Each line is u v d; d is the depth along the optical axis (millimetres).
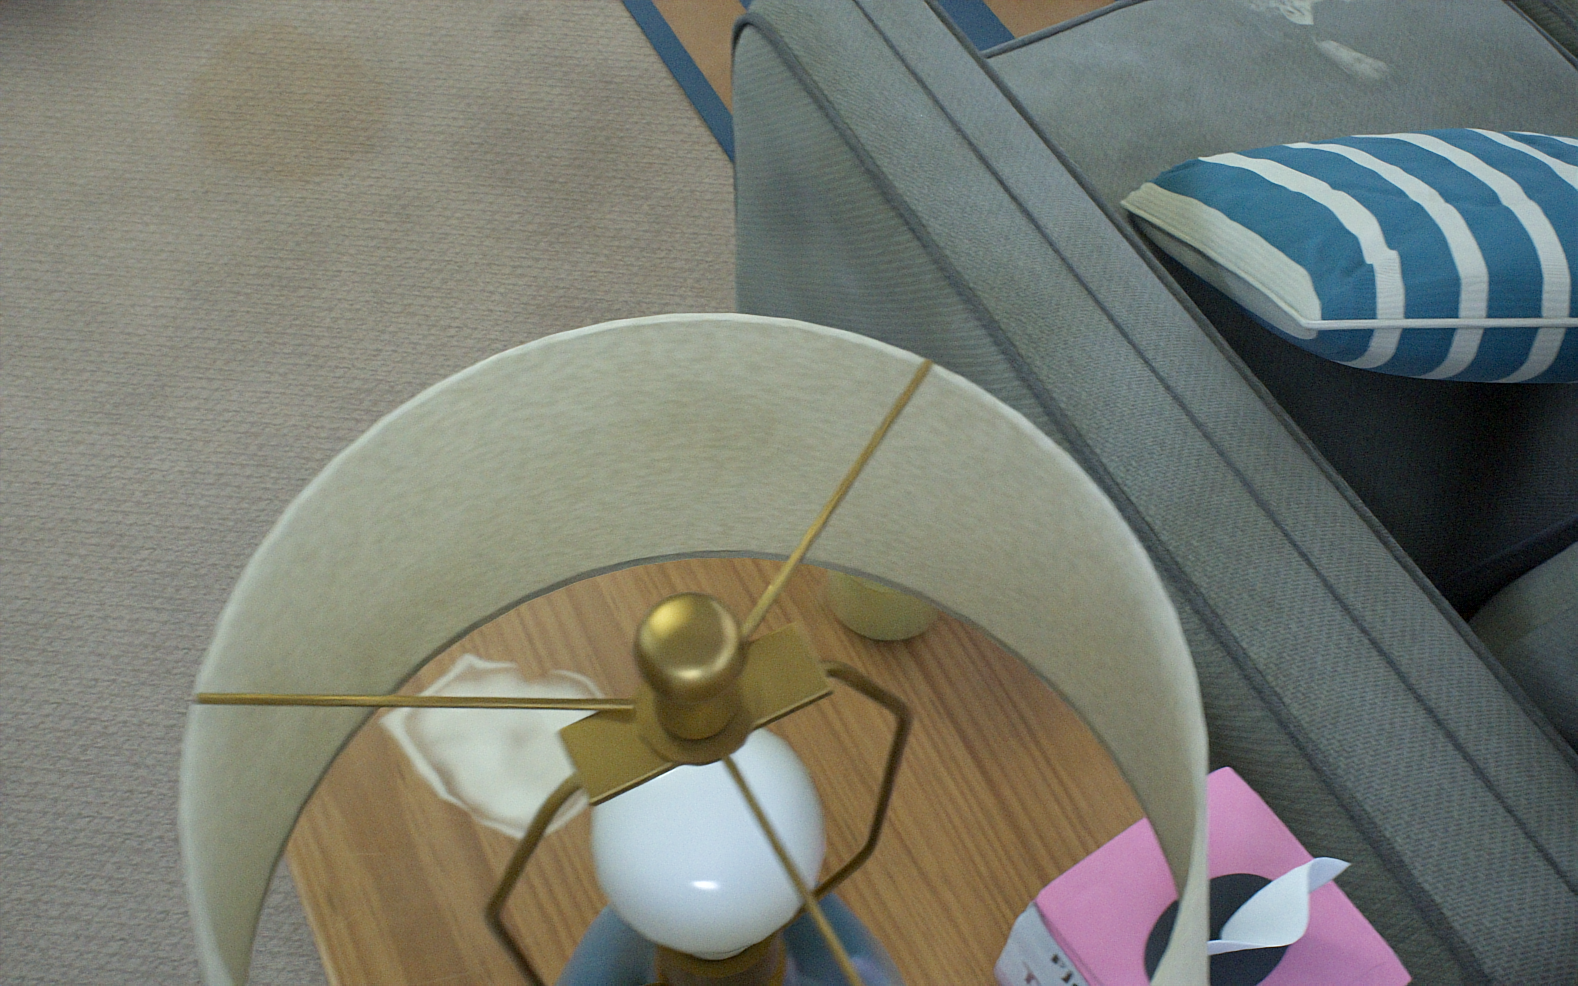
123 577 1541
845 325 1111
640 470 471
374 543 409
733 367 399
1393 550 860
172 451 1623
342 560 396
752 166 1164
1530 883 741
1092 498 347
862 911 755
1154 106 1273
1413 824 765
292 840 774
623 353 386
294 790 490
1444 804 764
